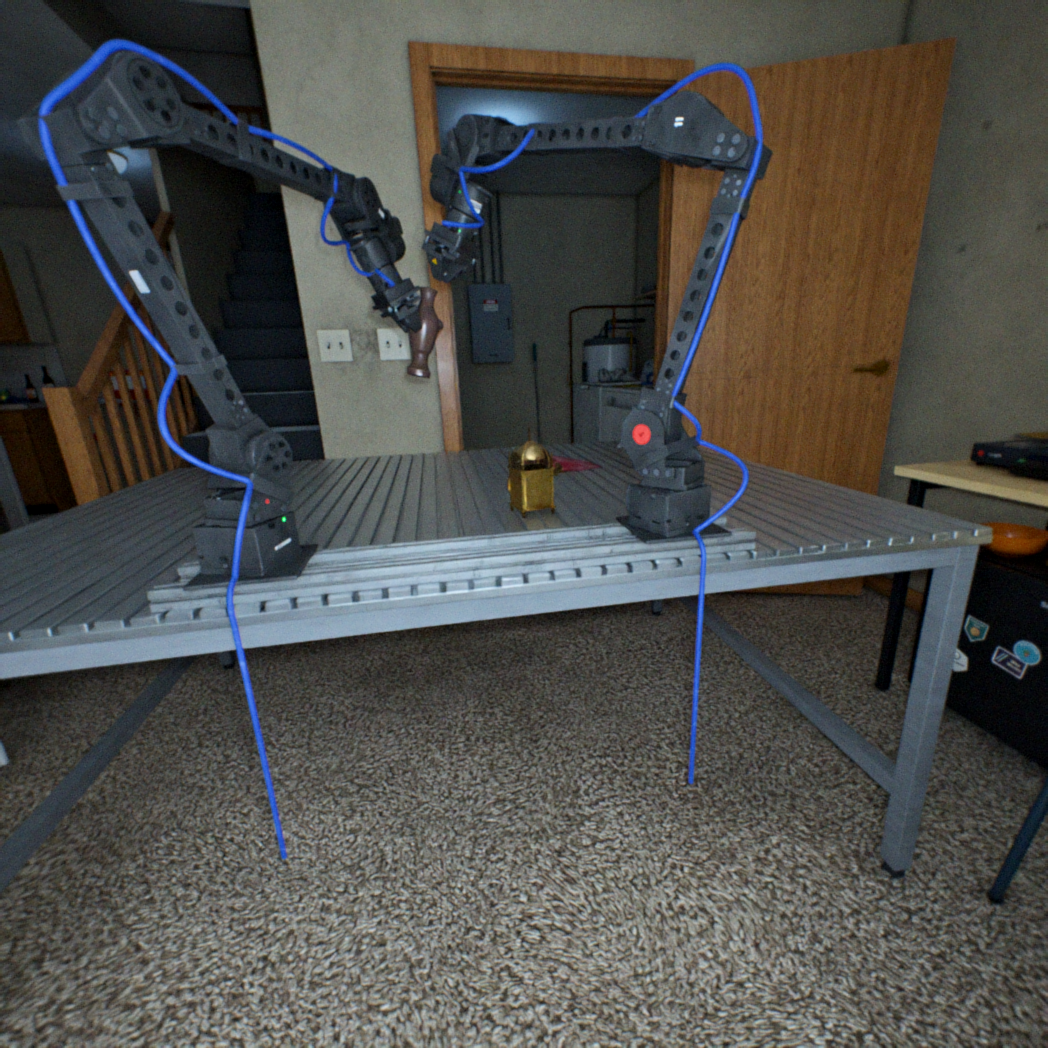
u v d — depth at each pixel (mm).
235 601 709
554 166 3847
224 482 705
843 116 1896
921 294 2109
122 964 1021
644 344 4716
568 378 4902
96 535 1058
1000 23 1779
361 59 1788
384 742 1577
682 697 1730
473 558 757
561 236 4551
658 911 1067
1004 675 1419
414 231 1956
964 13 1885
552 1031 887
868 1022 887
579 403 4099
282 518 744
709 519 769
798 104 1905
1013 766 1407
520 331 4702
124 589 777
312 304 1958
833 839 1211
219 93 6914
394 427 2136
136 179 3855
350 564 811
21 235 4412
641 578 798
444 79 1877
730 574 836
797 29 2021
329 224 1898
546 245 4547
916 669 1010
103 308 4649
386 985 961
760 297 2098
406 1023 906
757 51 2015
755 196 2003
